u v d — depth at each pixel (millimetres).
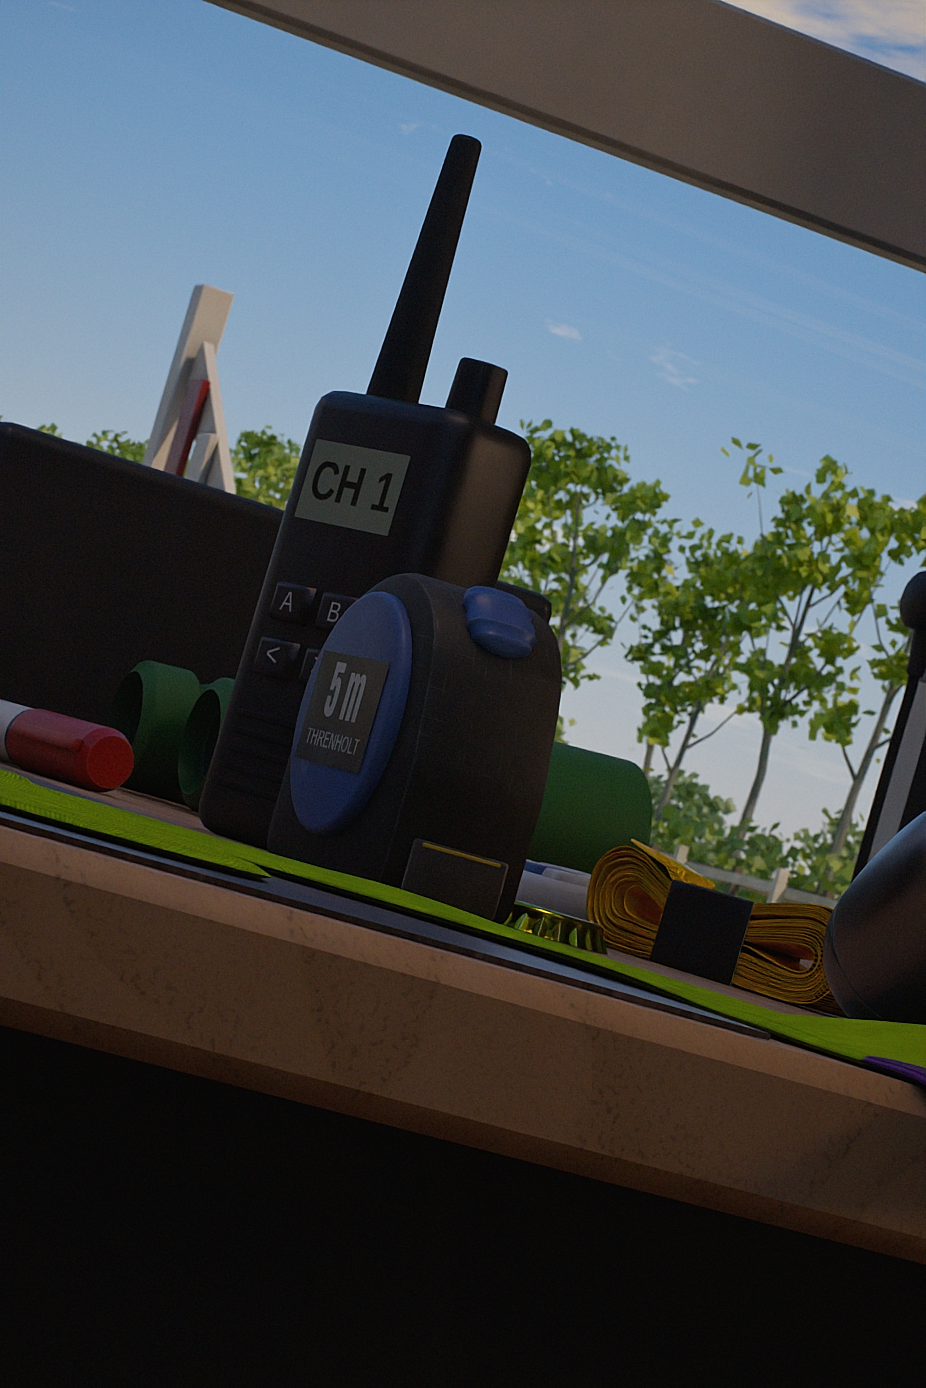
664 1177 550
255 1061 524
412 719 787
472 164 966
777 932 936
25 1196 549
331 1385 570
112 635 1336
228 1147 561
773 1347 597
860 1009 780
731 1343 595
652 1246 588
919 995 766
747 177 2190
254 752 946
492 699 792
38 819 569
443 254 964
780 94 2194
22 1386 551
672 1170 549
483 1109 537
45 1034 516
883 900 763
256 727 948
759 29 2186
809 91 2201
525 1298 581
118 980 515
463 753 787
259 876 588
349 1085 529
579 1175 583
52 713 1079
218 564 1349
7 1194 548
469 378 940
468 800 787
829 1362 601
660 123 2167
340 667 822
